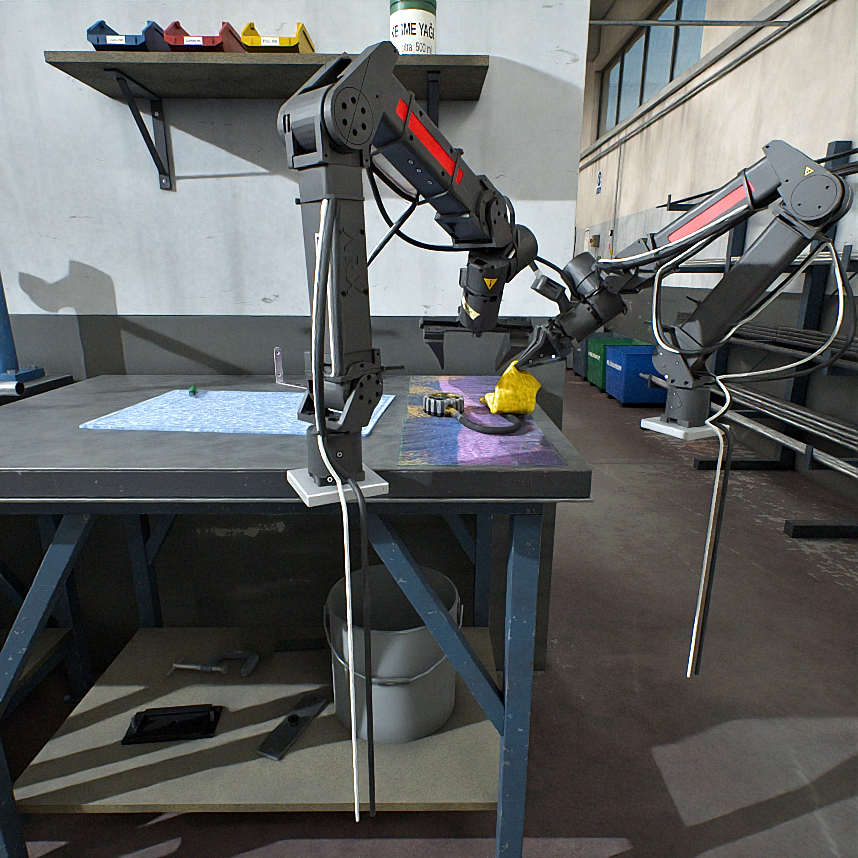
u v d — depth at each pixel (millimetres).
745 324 3451
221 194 1307
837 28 3025
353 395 612
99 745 1116
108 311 1375
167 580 1570
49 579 833
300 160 567
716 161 4282
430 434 887
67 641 1468
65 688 1585
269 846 1151
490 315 828
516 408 967
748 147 3857
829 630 1858
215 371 1416
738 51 3985
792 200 726
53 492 739
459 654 873
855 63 2898
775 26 3363
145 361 1408
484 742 1126
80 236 1329
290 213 1320
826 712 1510
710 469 3375
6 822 963
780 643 1791
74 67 1068
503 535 1543
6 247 1334
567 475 739
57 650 1430
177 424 927
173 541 1539
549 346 970
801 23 3316
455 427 928
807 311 3134
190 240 1334
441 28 1223
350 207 580
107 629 1609
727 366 4119
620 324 6395
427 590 844
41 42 1224
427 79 1110
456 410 959
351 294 602
